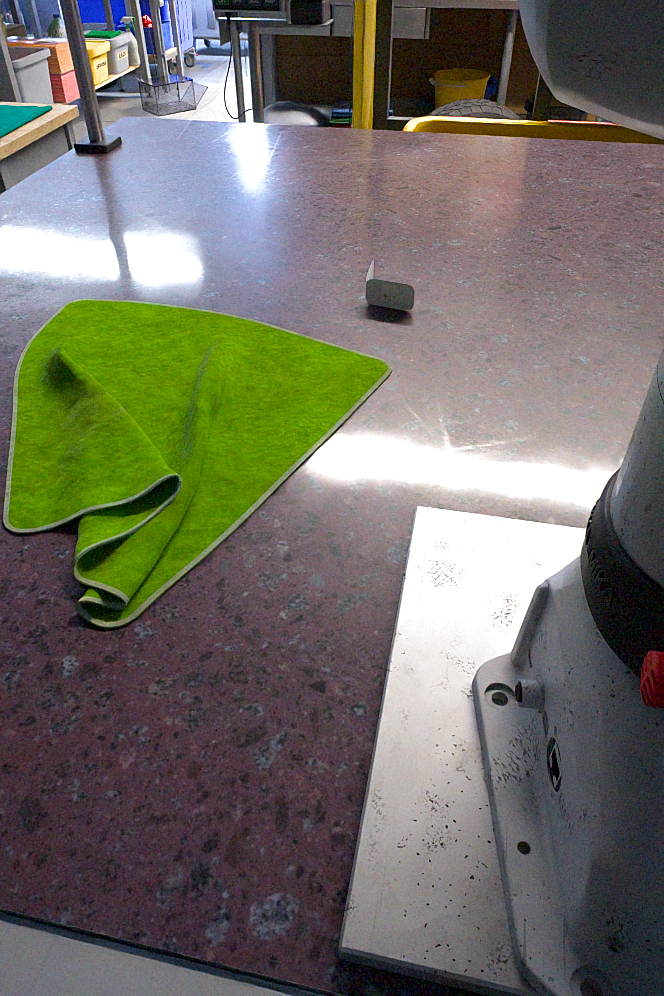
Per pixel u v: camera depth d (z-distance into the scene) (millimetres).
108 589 452
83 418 595
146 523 499
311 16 2241
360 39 1685
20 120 2400
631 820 266
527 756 353
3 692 411
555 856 315
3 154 2221
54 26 4825
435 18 3304
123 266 847
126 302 773
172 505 510
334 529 510
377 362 676
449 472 557
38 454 574
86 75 1125
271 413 615
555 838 316
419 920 307
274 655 429
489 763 352
